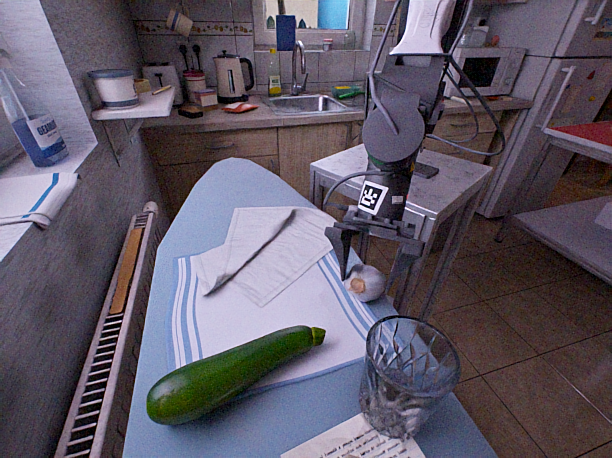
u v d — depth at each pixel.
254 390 0.324
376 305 0.426
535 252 1.927
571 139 1.483
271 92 1.692
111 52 1.019
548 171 2.077
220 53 1.633
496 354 1.322
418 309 1.527
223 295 0.437
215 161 1.413
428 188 0.727
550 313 1.516
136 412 0.305
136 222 0.833
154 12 1.456
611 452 1.021
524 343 1.370
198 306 0.420
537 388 1.199
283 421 0.300
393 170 0.317
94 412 0.419
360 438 0.287
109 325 0.563
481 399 1.161
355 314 0.411
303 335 0.344
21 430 0.373
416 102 0.267
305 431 0.293
